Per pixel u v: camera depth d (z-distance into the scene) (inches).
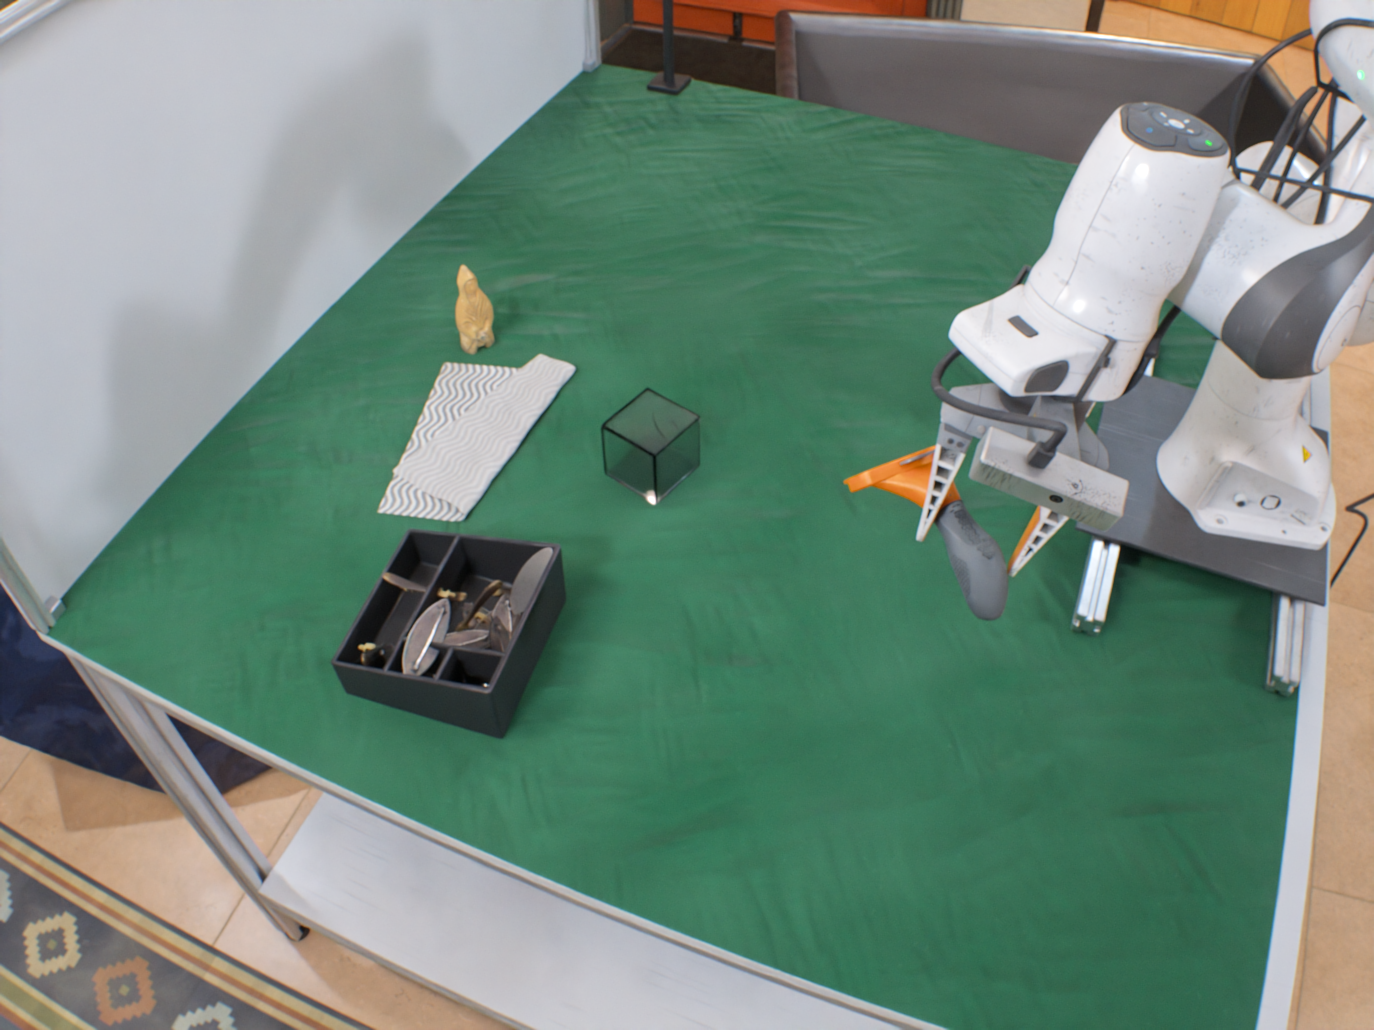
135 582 46.17
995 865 37.91
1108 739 41.25
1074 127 113.39
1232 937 35.58
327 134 53.84
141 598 45.58
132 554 47.24
